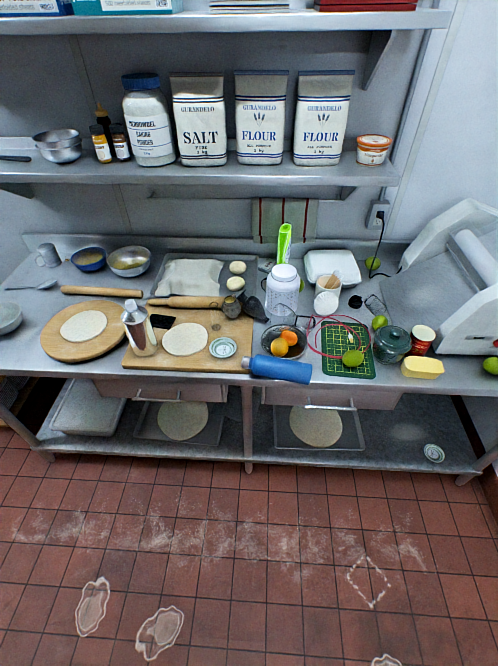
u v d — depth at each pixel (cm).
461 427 174.3
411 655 129.2
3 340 126.1
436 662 127.8
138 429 175.2
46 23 86.8
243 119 108.3
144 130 109.1
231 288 142.4
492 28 101.6
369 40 105.3
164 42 108.8
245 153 115.3
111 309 132.5
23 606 141.3
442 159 128.6
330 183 111.4
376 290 143.8
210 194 144.2
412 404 184.3
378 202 138.8
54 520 164.3
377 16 82.0
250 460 164.2
